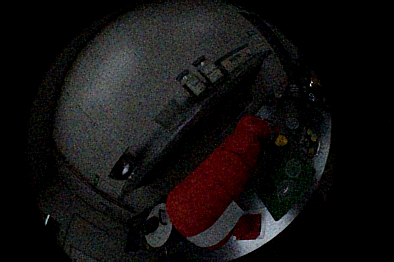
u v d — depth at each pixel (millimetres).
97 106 478
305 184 149
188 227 73
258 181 441
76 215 588
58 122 380
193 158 776
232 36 306
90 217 806
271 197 308
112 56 324
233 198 88
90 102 446
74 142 535
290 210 167
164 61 433
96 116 508
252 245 204
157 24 235
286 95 480
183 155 751
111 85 440
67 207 516
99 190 823
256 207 353
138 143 658
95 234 637
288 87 450
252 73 441
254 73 424
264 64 423
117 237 908
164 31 292
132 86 480
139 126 607
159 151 378
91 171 698
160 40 338
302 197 136
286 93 481
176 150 724
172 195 98
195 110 346
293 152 296
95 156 641
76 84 319
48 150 372
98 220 896
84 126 510
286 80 469
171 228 395
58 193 478
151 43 342
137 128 610
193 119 340
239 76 272
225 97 587
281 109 485
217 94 306
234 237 310
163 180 839
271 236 163
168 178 835
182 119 414
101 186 790
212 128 679
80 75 294
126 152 499
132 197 908
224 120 662
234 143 126
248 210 371
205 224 71
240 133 137
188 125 348
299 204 134
